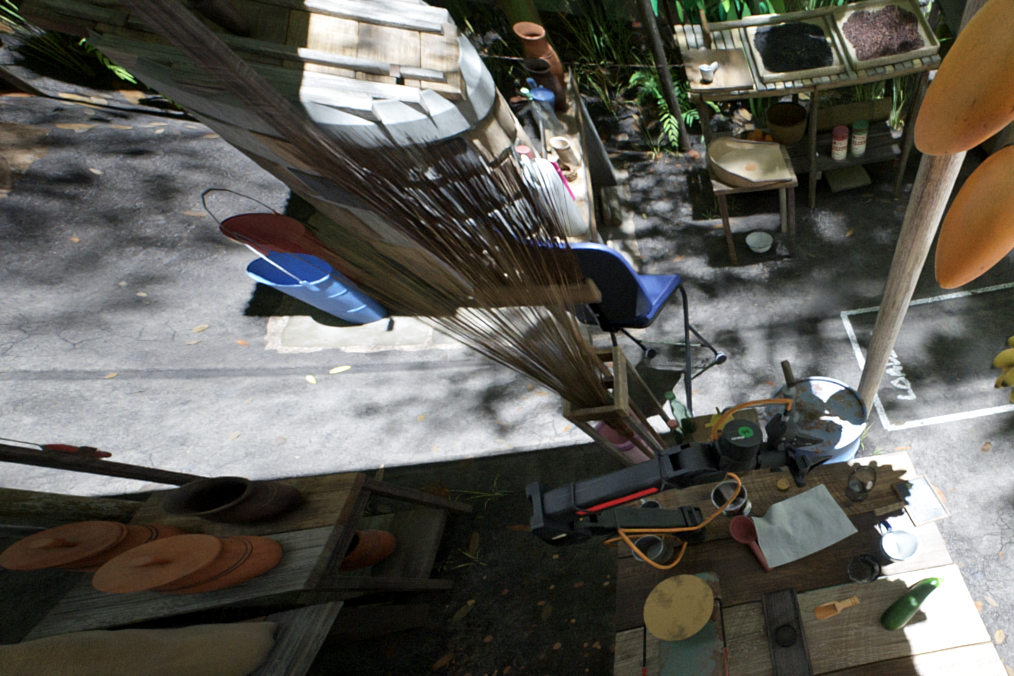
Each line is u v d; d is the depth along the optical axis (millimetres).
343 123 1819
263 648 1254
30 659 1043
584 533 595
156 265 2461
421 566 1613
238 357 2211
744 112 3401
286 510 1335
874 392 1388
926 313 2447
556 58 2575
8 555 1210
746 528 929
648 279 1611
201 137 2948
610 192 2902
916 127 592
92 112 2948
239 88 1681
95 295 2348
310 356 2229
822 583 873
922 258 882
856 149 2791
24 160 2729
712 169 2321
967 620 837
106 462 1381
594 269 1221
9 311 2280
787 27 2605
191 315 2321
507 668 1524
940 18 3861
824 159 2816
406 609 1554
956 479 1887
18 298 2317
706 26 2484
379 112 1836
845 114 2872
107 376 2135
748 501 967
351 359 2229
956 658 804
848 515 954
